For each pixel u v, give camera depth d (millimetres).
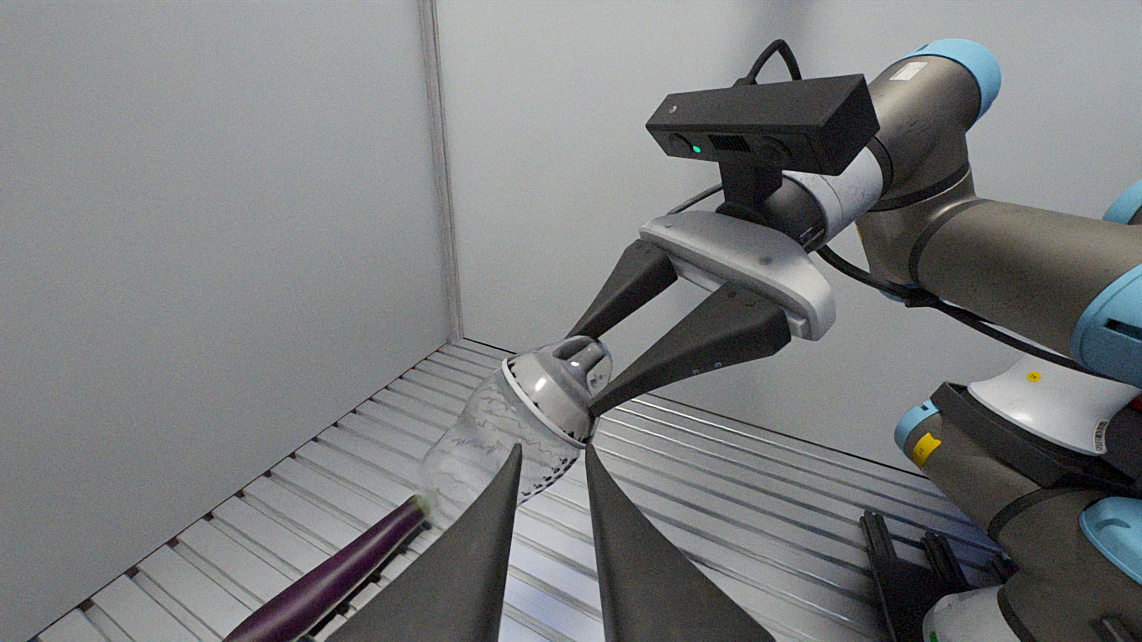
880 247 272
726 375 643
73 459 351
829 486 554
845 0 406
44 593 354
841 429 601
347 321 591
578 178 605
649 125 242
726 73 474
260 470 519
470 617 92
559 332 750
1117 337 157
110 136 326
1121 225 175
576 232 646
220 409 455
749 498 528
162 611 377
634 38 497
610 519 128
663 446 606
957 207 234
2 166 282
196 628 376
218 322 432
